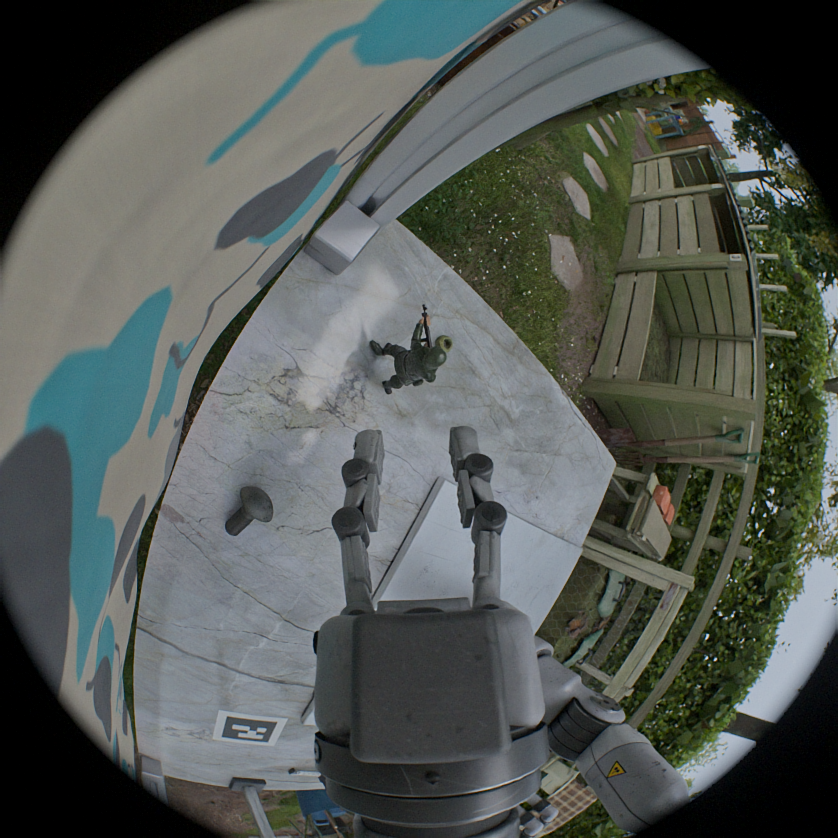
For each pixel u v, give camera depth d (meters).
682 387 1.202
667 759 0.747
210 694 0.195
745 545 1.360
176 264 0.055
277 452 0.225
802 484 0.998
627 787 0.081
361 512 0.119
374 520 0.125
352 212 0.189
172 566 0.182
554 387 0.388
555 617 1.302
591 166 1.637
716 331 1.679
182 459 0.184
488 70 0.063
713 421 1.148
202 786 0.630
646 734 1.071
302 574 0.247
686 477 1.723
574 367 1.650
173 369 0.112
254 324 0.201
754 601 1.026
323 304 0.226
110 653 0.077
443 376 0.295
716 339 1.695
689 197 1.452
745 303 1.238
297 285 0.212
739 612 1.181
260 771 0.222
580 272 1.596
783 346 1.452
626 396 1.462
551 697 0.229
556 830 0.760
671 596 0.896
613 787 0.091
